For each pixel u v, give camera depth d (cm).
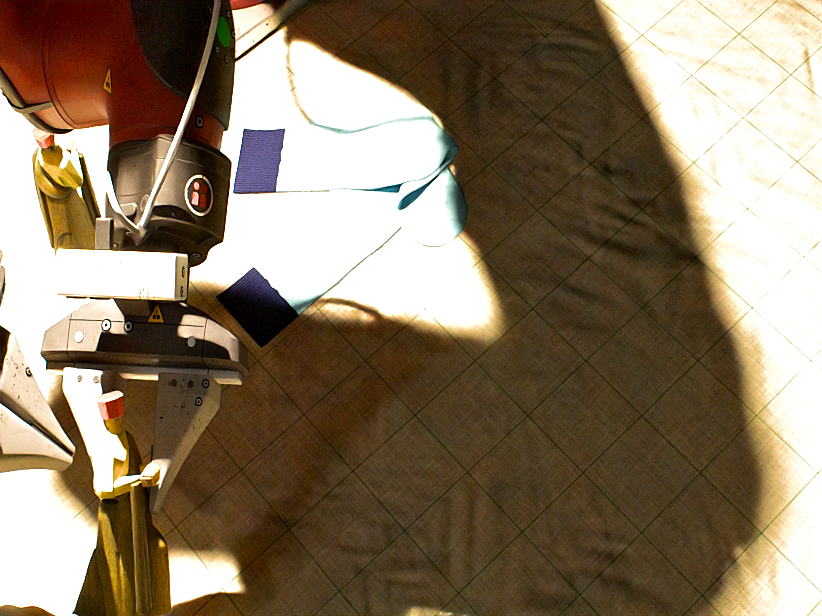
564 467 143.4
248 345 153.8
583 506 141.0
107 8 132.6
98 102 134.2
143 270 122.5
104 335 127.6
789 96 164.9
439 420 147.3
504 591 137.2
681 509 140.0
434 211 160.3
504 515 141.3
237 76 173.5
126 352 127.0
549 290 154.2
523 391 148.2
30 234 164.0
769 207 157.3
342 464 145.6
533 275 155.3
